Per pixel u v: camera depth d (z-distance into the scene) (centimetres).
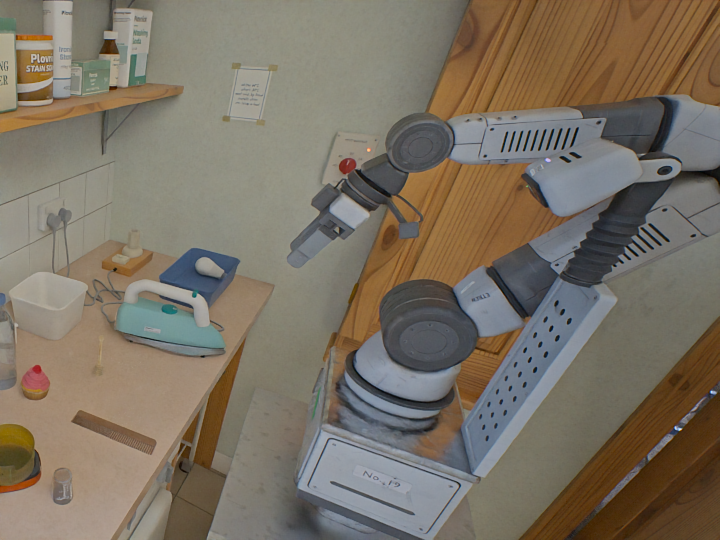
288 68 122.5
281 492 90.8
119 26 123.0
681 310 99.7
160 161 153.8
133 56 126.6
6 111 86.9
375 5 107.6
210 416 182.7
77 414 96.1
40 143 126.7
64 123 132.9
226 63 130.5
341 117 120.3
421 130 61.1
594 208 60.8
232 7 124.1
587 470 119.8
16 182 123.5
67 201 146.0
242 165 139.4
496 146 58.8
